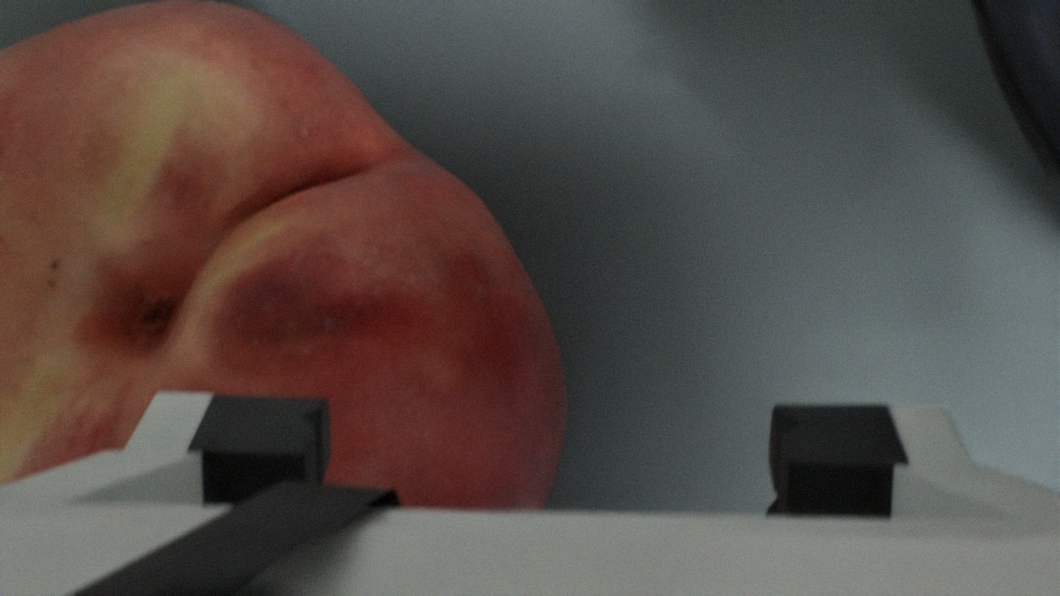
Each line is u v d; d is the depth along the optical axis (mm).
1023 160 313
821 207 319
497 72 333
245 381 252
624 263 325
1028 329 310
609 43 329
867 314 316
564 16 331
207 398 188
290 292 253
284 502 137
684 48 326
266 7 342
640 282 324
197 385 254
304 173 273
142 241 267
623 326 324
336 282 255
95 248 267
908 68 319
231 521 130
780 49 323
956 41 317
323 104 277
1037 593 129
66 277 266
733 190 322
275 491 141
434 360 259
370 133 283
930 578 130
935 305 314
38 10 351
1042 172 312
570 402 324
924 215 316
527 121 331
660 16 328
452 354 260
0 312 263
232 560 119
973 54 317
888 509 175
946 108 317
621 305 324
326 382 252
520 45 332
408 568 131
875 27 320
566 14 331
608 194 327
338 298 254
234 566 117
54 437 258
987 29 191
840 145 319
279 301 253
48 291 265
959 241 314
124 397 258
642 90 327
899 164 317
